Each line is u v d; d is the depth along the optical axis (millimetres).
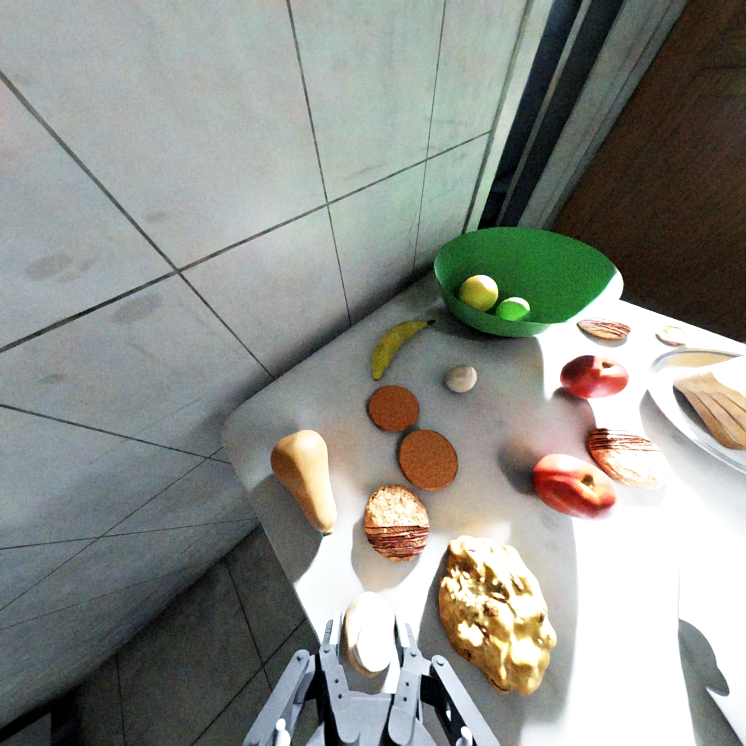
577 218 898
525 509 234
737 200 635
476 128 352
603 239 880
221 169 192
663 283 832
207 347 282
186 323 249
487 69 301
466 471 260
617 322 340
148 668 678
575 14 1784
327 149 235
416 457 261
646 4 587
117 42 131
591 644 181
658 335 332
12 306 164
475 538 225
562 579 203
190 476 415
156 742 601
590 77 710
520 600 174
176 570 626
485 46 279
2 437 205
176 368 272
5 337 171
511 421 287
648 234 790
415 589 209
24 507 256
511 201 1137
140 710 634
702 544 193
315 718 596
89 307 190
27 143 131
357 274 377
